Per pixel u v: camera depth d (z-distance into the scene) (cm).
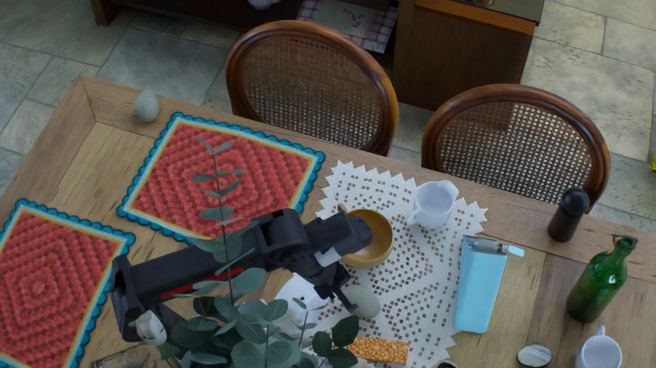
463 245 151.7
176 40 295.8
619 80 277.5
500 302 147.0
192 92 280.5
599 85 276.4
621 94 273.7
